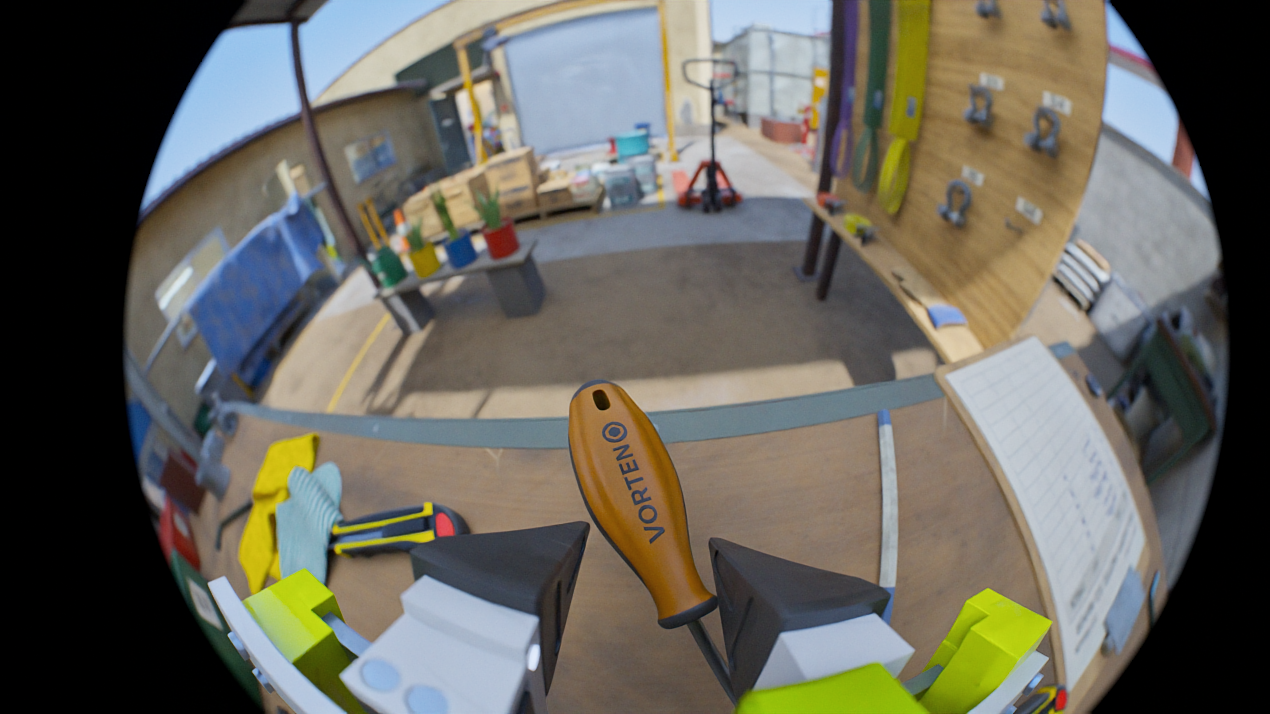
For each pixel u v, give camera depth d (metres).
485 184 2.525
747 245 1.984
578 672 0.083
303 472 0.111
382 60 2.759
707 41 4.110
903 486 0.135
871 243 0.884
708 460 0.161
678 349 1.353
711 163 2.045
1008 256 0.415
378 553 0.105
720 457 0.162
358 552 0.095
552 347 1.409
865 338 1.330
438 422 0.182
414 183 4.322
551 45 3.914
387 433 0.173
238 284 0.381
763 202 2.574
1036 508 0.091
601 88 4.780
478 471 0.157
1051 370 0.161
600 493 0.086
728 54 6.872
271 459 0.115
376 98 2.779
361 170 4.074
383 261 1.232
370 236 3.641
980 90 0.298
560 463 0.163
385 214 3.653
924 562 0.102
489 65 2.748
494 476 0.156
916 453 0.147
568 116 5.120
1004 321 0.456
